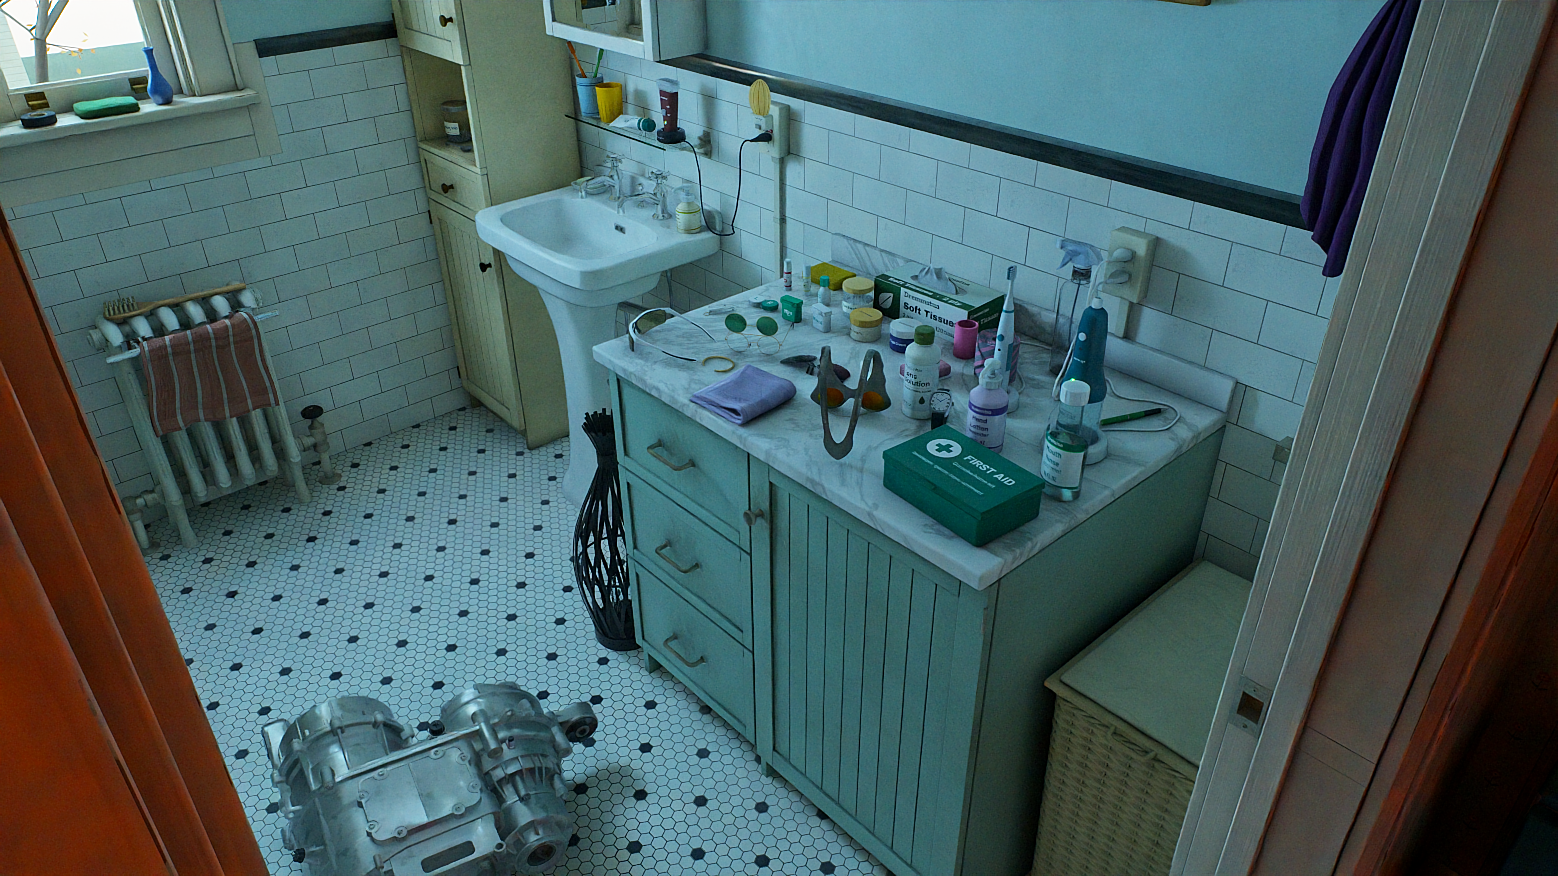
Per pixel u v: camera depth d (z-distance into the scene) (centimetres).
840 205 232.1
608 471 233.9
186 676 23.8
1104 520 161.0
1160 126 171.1
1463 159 77.8
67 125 247.1
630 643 253.4
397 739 204.7
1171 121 169.4
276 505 309.2
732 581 199.1
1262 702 111.9
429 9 275.2
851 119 220.5
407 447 335.8
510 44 277.0
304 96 286.0
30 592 12.6
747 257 263.9
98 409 281.8
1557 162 74.6
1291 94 154.2
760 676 203.0
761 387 182.4
